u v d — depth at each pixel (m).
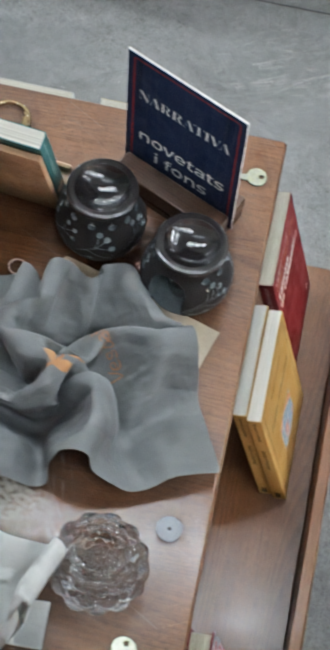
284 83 2.825
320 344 1.839
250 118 2.782
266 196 1.657
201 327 1.573
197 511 1.476
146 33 2.858
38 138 1.428
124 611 1.424
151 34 2.858
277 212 1.685
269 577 1.694
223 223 1.596
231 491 1.740
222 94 2.803
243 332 1.574
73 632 1.411
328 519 2.418
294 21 2.896
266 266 1.650
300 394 1.779
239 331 1.575
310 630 2.330
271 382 1.596
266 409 1.581
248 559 1.703
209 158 1.529
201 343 1.564
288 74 2.836
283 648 1.659
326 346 1.839
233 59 2.843
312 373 1.820
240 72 2.830
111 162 1.552
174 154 1.570
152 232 1.624
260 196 1.656
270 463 1.651
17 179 1.545
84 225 1.540
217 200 1.588
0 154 1.461
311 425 1.787
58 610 1.420
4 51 2.814
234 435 1.774
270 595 1.685
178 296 1.579
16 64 2.802
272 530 1.721
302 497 1.743
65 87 2.785
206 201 1.605
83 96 2.779
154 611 1.426
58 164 1.618
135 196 1.534
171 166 1.595
